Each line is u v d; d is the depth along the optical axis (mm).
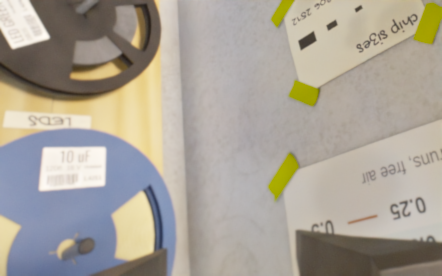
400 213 304
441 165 297
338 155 351
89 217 307
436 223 287
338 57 382
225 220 406
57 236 286
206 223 420
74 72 404
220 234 405
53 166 304
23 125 347
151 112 450
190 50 527
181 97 508
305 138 378
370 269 92
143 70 423
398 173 314
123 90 436
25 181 287
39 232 279
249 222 388
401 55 345
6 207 272
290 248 353
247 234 385
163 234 345
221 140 443
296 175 371
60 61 360
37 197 288
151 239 336
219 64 484
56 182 301
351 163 341
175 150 467
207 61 499
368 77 358
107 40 408
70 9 391
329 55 389
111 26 418
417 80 330
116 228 320
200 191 439
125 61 422
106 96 418
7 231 267
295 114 394
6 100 347
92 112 399
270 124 409
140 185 349
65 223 293
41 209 286
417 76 331
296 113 393
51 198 294
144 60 430
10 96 351
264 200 385
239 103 444
